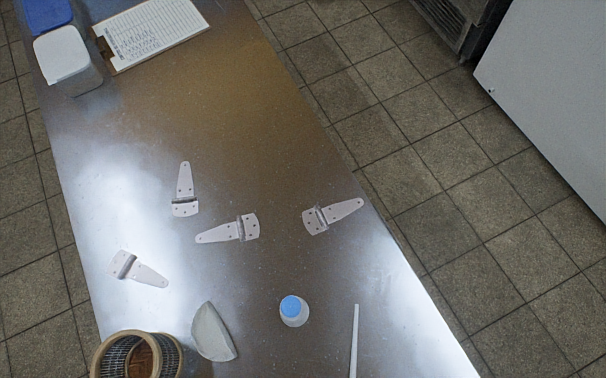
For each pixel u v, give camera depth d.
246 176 0.895
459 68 2.058
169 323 0.770
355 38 2.180
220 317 0.770
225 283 0.797
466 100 1.973
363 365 0.721
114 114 0.987
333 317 0.759
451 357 0.719
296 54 2.155
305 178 0.885
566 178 1.698
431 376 0.708
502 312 1.551
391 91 2.020
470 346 1.507
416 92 2.009
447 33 1.960
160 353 0.643
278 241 0.828
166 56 1.057
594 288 1.570
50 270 1.719
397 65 2.087
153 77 1.030
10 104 2.112
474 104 1.961
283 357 0.734
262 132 0.942
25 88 2.154
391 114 1.962
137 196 0.889
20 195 1.881
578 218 1.692
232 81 1.011
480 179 1.791
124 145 0.947
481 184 1.781
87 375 1.536
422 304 0.760
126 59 1.054
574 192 1.742
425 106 1.971
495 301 1.570
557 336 1.505
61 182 0.914
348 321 0.754
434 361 0.718
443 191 1.778
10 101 2.121
